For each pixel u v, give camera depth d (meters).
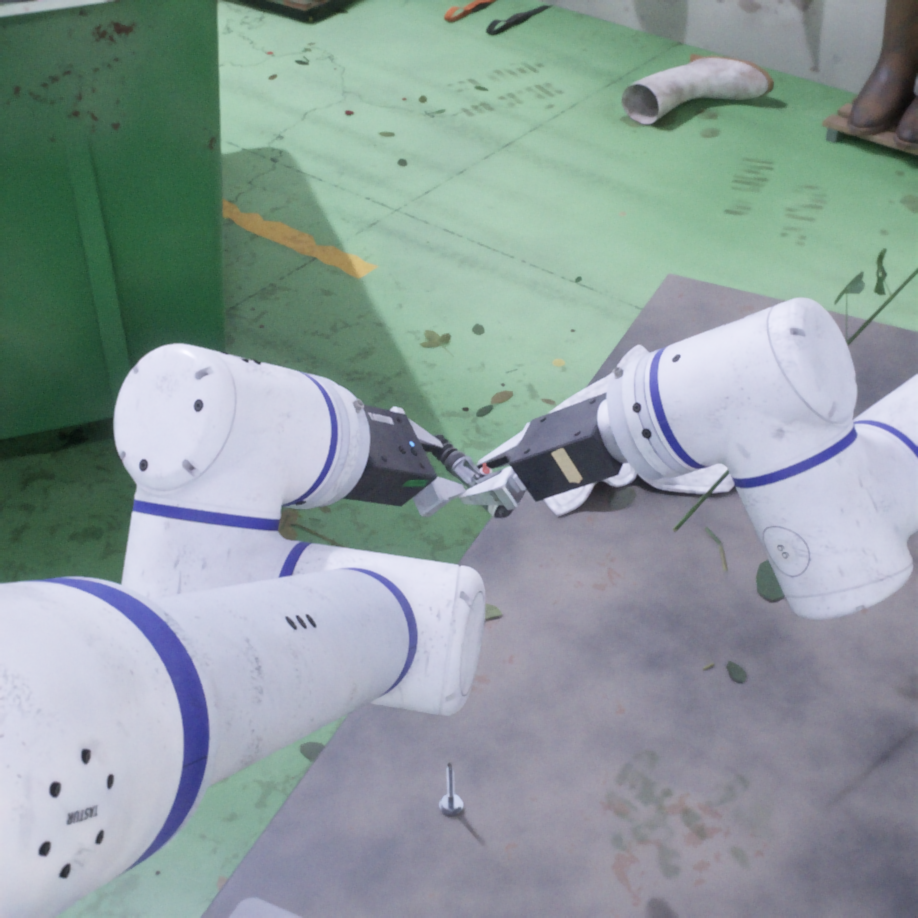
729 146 3.846
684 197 3.641
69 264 2.469
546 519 1.772
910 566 1.139
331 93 4.123
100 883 0.498
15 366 2.565
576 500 1.785
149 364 1.004
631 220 3.558
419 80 4.181
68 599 0.507
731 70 3.981
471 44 4.368
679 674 1.575
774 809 1.437
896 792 1.451
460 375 3.073
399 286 3.343
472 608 0.983
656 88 3.885
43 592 0.503
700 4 4.252
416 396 3.019
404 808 1.444
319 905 1.360
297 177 3.748
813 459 1.102
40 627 0.462
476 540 1.744
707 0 4.231
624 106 3.962
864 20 3.955
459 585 0.973
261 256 3.452
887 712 1.530
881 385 1.972
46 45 2.214
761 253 3.432
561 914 1.349
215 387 0.975
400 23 4.495
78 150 2.339
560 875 1.382
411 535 2.690
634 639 1.616
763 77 3.969
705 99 4.062
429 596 0.967
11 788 0.416
